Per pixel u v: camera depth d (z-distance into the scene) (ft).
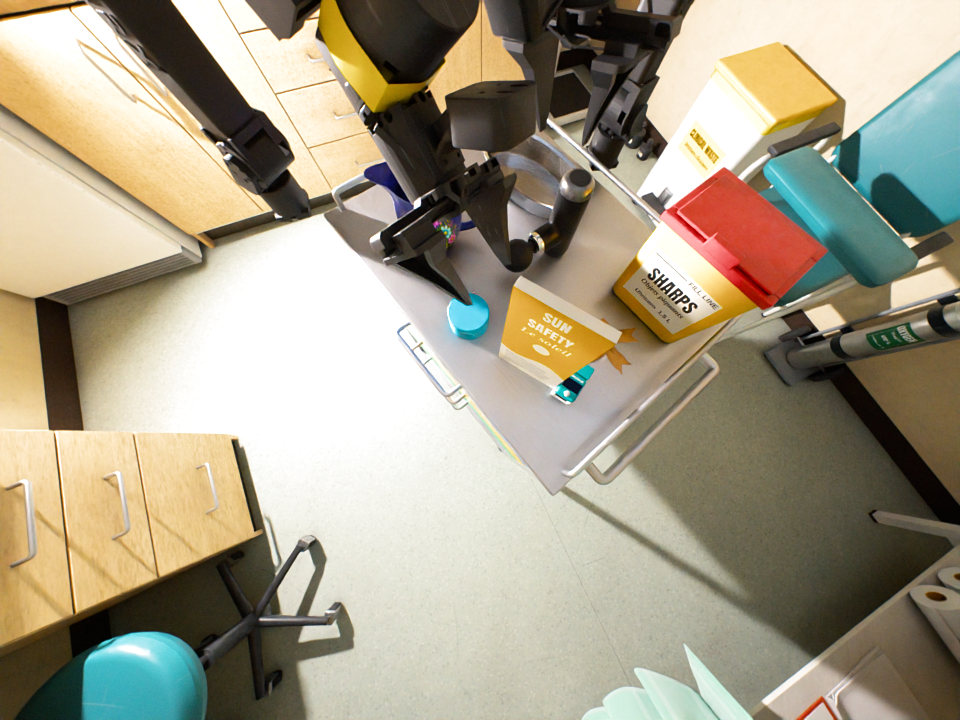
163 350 4.260
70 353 4.138
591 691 3.454
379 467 3.993
